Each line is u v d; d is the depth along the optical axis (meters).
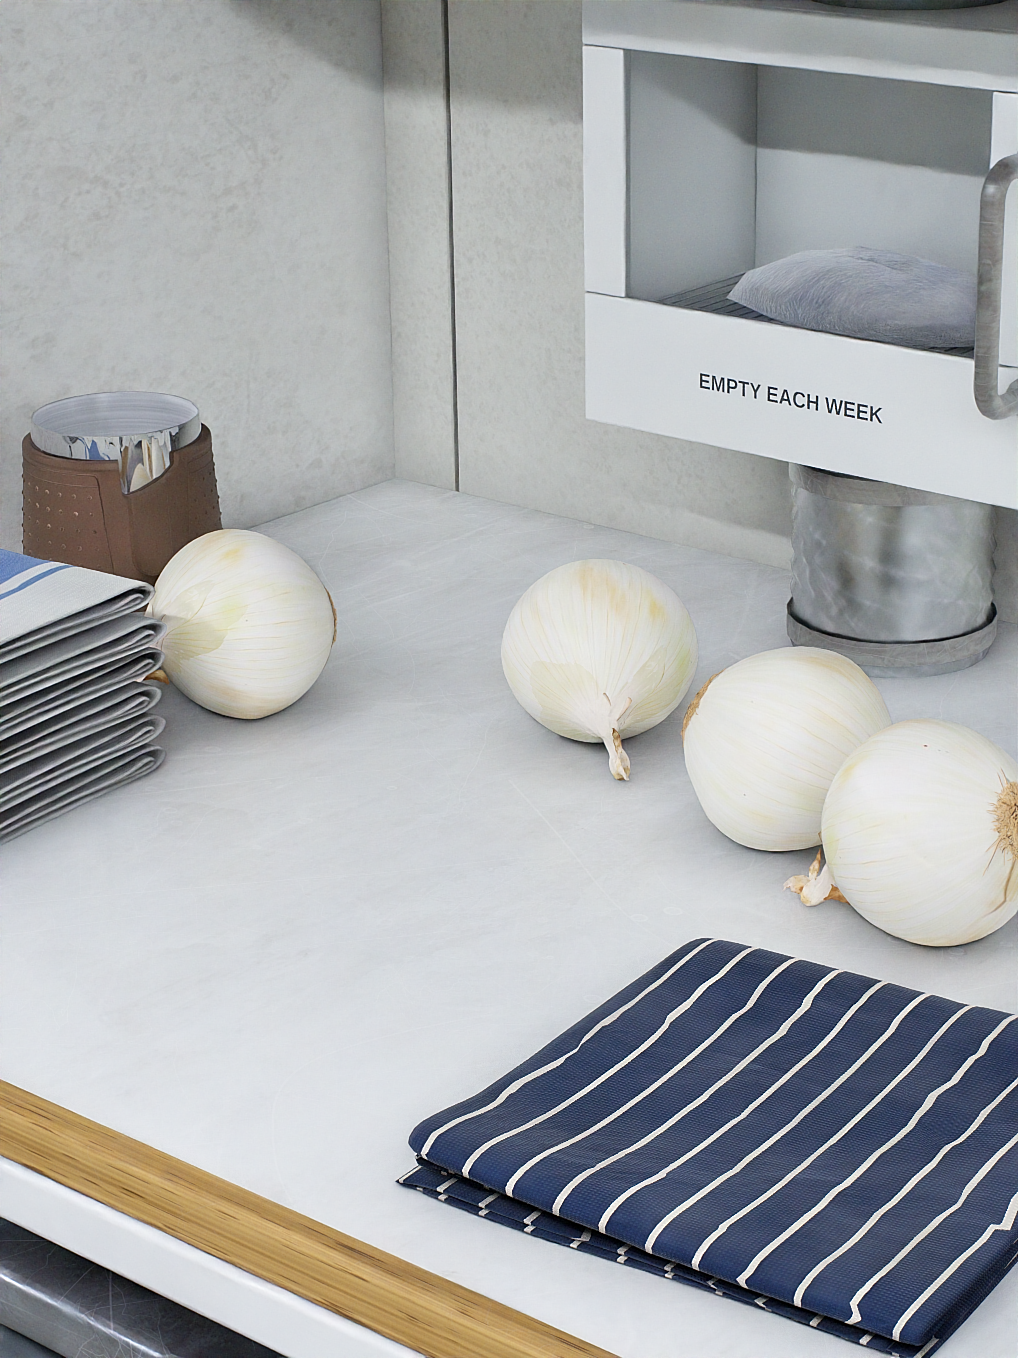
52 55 1.460
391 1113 1.024
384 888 1.194
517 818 1.257
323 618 1.343
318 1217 0.962
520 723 1.357
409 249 1.664
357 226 1.650
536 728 1.351
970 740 1.118
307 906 1.180
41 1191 0.988
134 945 1.150
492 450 1.666
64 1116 0.981
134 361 1.545
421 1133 0.970
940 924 1.106
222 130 1.557
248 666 1.322
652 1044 1.045
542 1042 1.070
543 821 1.254
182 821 1.260
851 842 1.108
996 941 1.140
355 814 1.264
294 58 1.586
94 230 1.505
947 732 1.120
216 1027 1.086
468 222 1.630
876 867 1.101
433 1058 1.061
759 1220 0.929
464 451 1.680
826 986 1.075
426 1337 0.881
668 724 1.353
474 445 1.673
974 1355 0.883
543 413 1.634
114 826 1.257
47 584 1.282
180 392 1.575
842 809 1.114
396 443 1.712
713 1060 1.036
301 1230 0.912
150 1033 1.082
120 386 1.541
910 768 1.104
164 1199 0.946
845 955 1.131
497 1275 0.928
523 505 1.662
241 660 1.320
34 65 1.453
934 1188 0.952
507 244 1.617
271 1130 1.015
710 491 1.574
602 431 1.610
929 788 1.099
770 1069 1.029
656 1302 0.912
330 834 1.245
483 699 1.386
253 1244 0.922
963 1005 1.065
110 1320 0.974
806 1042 1.045
